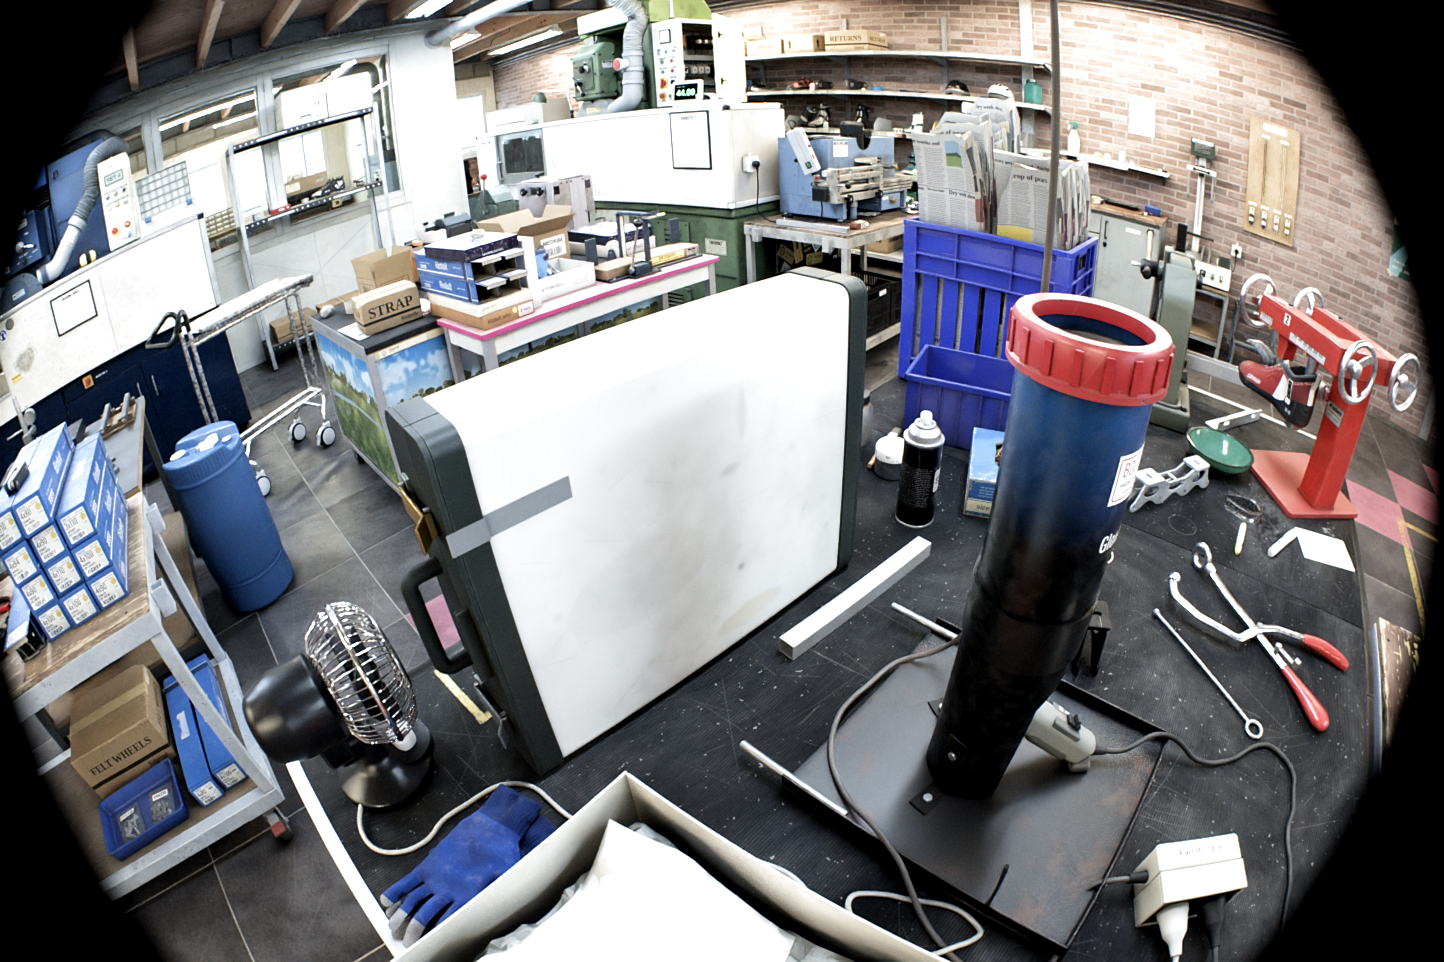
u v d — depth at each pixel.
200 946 0.914
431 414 0.498
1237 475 1.089
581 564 0.609
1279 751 0.539
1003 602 0.479
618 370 0.565
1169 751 0.604
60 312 2.190
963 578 0.926
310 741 0.536
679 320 0.655
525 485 0.535
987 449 1.096
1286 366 0.943
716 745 0.715
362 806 0.615
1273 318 0.983
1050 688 0.507
